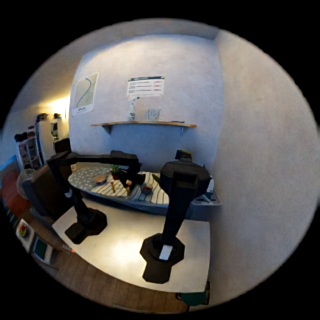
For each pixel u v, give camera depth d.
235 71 0.263
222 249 0.353
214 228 0.553
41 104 0.919
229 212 0.452
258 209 0.246
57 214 0.508
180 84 0.548
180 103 0.626
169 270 0.225
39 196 0.333
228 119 0.541
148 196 0.555
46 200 0.396
